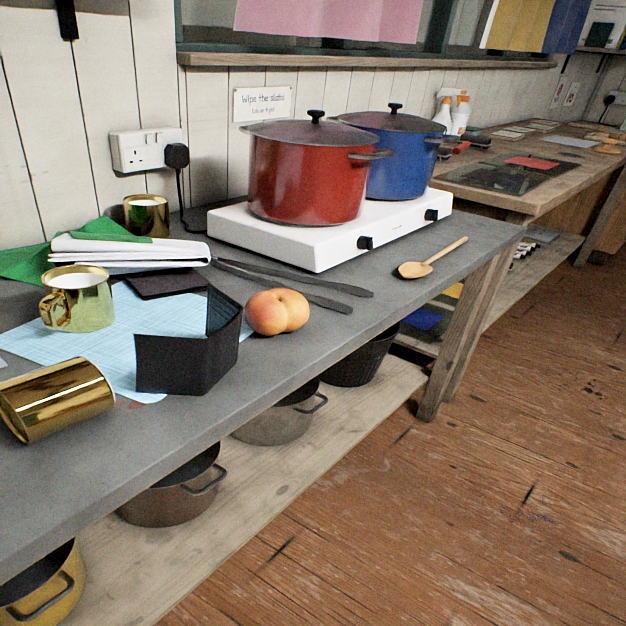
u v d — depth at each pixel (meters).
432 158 1.158
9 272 0.856
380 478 1.526
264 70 1.217
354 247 1.024
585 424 1.826
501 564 1.309
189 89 1.084
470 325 1.515
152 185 1.130
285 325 0.741
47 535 0.459
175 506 1.058
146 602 0.959
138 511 1.056
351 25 1.268
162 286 0.847
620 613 1.221
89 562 1.018
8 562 0.437
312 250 0.932
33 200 0.943
